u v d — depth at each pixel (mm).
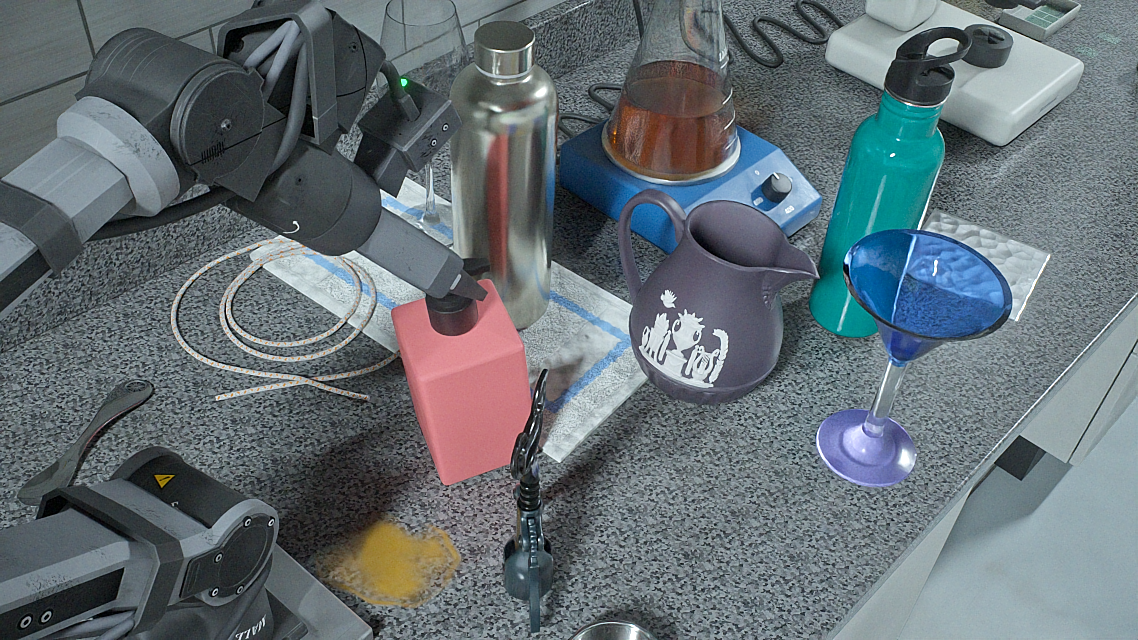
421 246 618
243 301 967
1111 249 1084
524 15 1195
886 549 813
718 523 822
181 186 493
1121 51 1372
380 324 950
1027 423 939
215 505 610
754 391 921
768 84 1273
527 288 920
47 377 892
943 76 819
